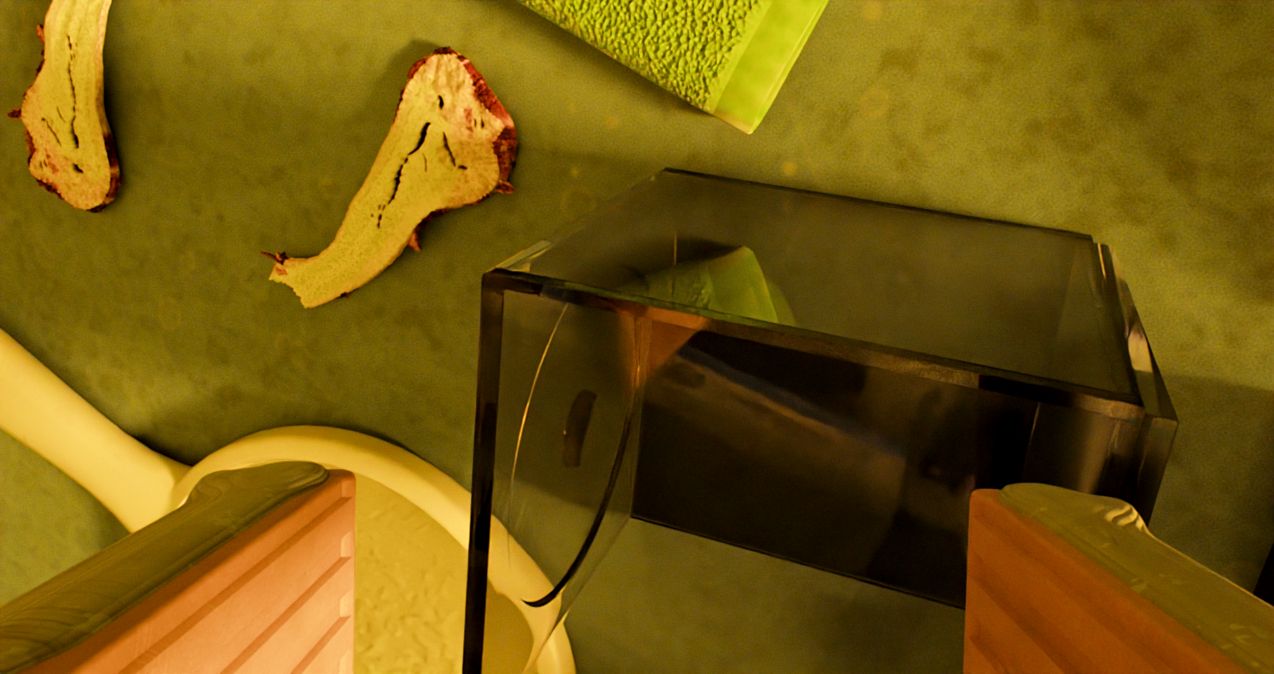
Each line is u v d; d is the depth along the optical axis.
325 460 0.232
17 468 0.283
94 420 0.259
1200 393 0.178
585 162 0.202
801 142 0.187
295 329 0.238
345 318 0.233
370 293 0.229
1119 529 0.083
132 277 0.250
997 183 0.179
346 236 0.220
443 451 0.235
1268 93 0.162
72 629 0.058
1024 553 0.085
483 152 0.205
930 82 0.177
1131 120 0.169
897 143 0.182
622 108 0.197
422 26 0.205
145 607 0.063
